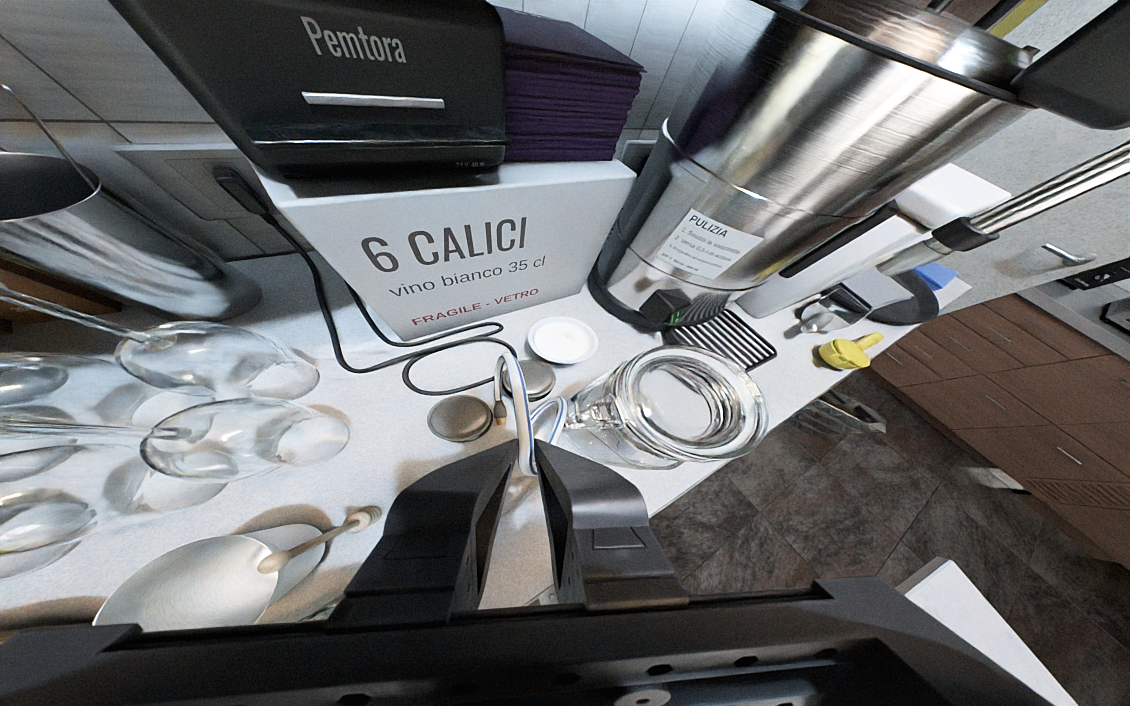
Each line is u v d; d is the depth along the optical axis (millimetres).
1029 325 1248
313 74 113
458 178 178
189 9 89
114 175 225
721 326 417
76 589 182
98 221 184
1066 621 1297
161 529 203
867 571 1234
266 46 102
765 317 467
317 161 139
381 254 192
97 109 195
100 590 184
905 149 159
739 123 175
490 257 245
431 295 258
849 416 1269
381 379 290
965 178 312
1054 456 1390
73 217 175
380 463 251
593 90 177
